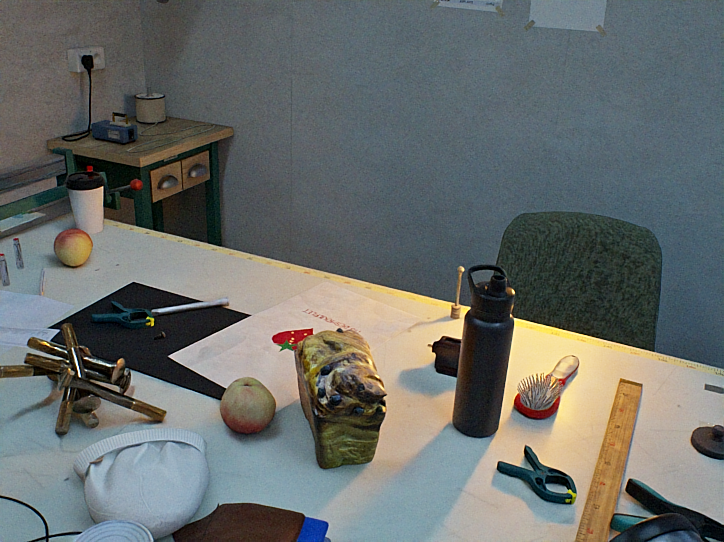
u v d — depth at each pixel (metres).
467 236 2.399
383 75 2.320
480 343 1.020
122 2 2.545
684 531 0.718
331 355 1.022
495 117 2.213
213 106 2.647
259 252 2.802
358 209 2.541
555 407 1.149
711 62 1.905
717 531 0.906
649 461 1.055
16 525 0.882
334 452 0.995
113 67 2.577
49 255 1.623
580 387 1.229
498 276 1.010
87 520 0.897
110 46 2.541
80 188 1.681
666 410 1.176
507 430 1.110
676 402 1.199
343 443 0.995
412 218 2.463
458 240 2.419
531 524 0.928
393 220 2.497
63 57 2.363
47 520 0.893
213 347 1.284
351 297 1.497
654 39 1.944
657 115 2.012
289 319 1.395
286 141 2.567
